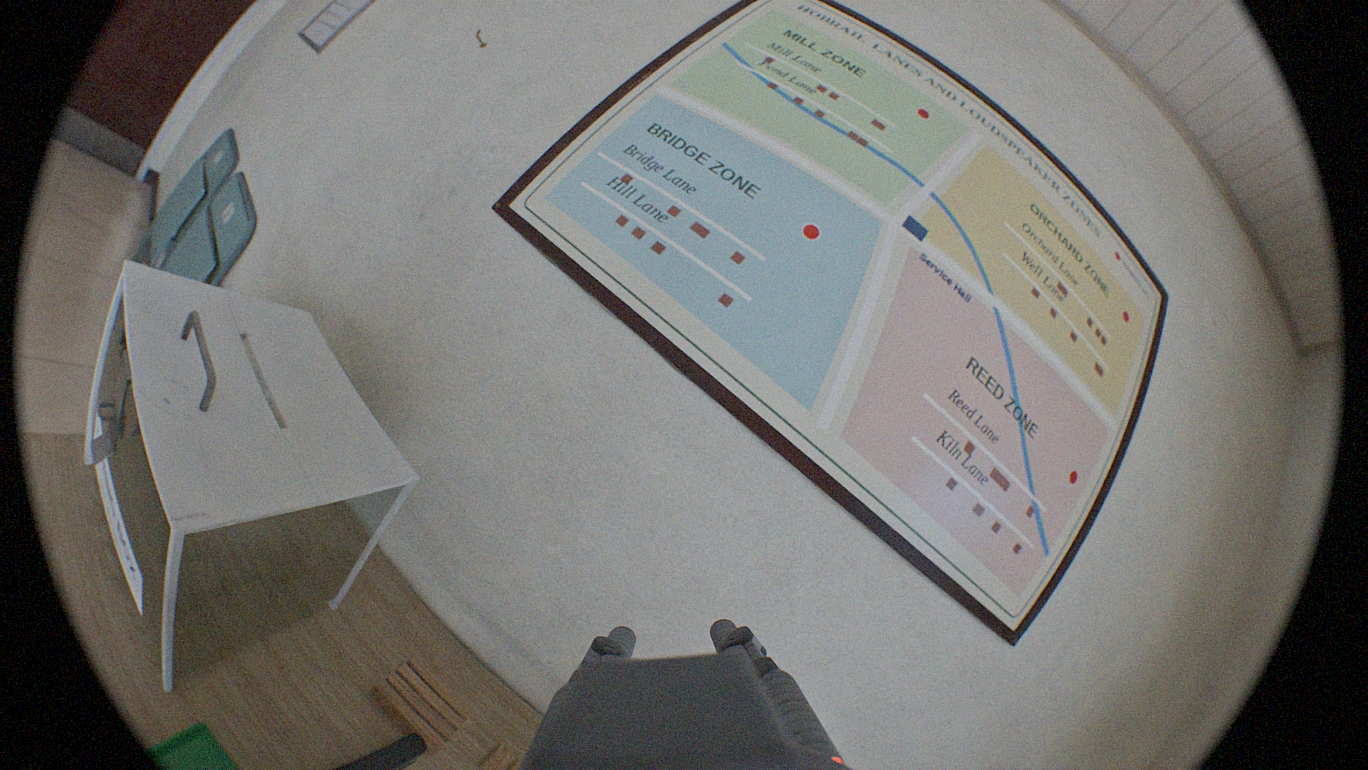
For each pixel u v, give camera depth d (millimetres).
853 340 492
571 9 647
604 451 503
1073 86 540
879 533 444
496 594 483
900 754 386
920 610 433
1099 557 403
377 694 273
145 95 596
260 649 206
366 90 677
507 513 500
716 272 519
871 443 470
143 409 110
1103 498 407
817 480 462
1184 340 433
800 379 490
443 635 447
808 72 563
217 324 221
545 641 467
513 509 500
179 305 182
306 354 329
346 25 767
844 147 535
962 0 595
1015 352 468
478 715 361
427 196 592
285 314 336
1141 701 303
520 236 560
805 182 530
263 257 630
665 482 492
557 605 475
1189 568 349
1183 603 334
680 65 582
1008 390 461
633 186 548
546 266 549
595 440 506
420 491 514
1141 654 336
